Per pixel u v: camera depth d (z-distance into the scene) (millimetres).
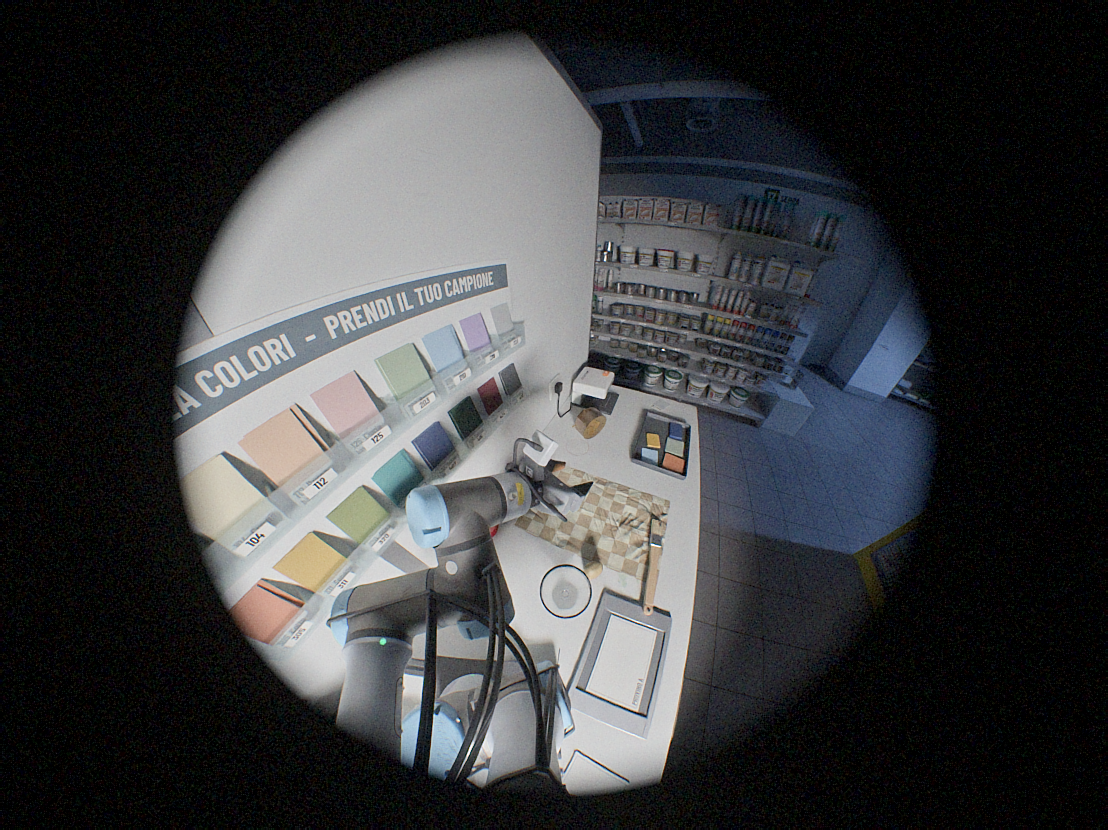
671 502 666
